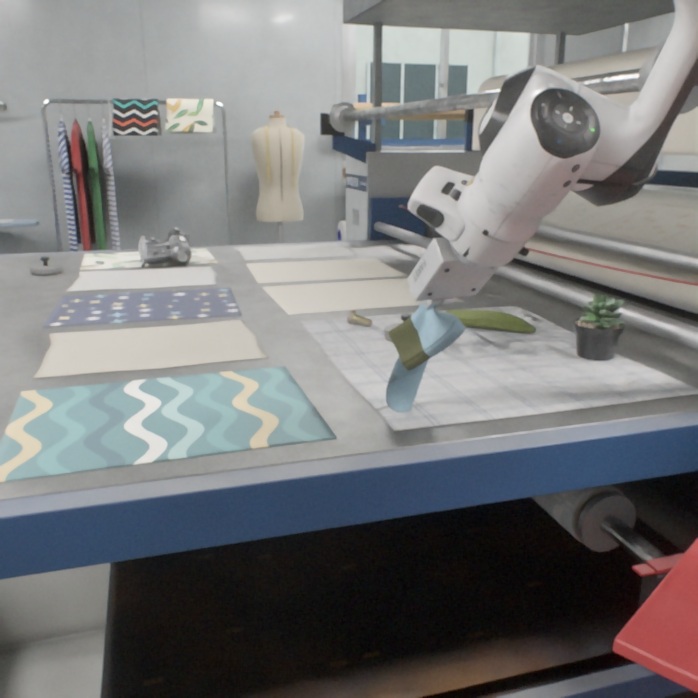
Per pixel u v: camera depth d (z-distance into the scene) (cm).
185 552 139.2
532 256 201.4
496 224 68.4
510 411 96.3
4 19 387.6
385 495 81.7
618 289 169.3
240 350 124.8
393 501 82.3
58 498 73.2
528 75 68.2
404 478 81.8
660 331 119.5
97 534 72.9
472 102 144.1
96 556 73.6
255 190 452.9
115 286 180.5
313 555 138.2
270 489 77.2
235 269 205.3
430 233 276.5
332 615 120.7
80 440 87.1
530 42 479.0
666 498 158.9
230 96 432.4
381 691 103.9
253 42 427.4
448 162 270.3
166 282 185.6
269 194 425.2
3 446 85.3
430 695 109.1
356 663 109.5
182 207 443.0
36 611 185.2
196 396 102.2
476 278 81.8
